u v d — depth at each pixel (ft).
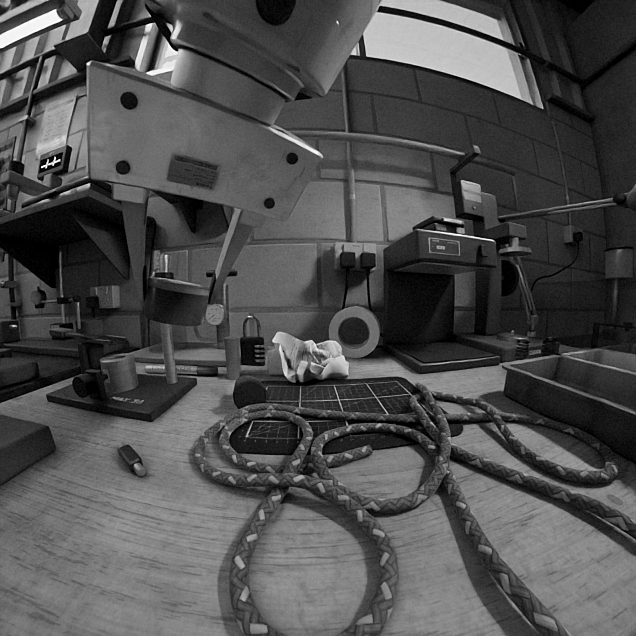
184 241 1.945
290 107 1.846
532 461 0.372
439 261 1.173
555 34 1.732
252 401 0.756
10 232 1.202
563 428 0.446
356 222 2.003
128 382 0.786
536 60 1.740
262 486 0.387
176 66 0.176
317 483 0.380
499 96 1.882
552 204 2.060
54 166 1.516
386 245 2.038
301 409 0.754
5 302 1.850
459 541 0.251
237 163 0.284
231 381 1.100
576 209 1.124
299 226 1.985
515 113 1.913
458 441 0.540
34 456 0.318
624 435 0.295
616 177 1.809
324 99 1.849
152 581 0.184
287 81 0.213
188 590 0.184
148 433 0.569
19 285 1.848
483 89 1.870
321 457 0.469
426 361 1.176
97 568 0.176
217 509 0.345
